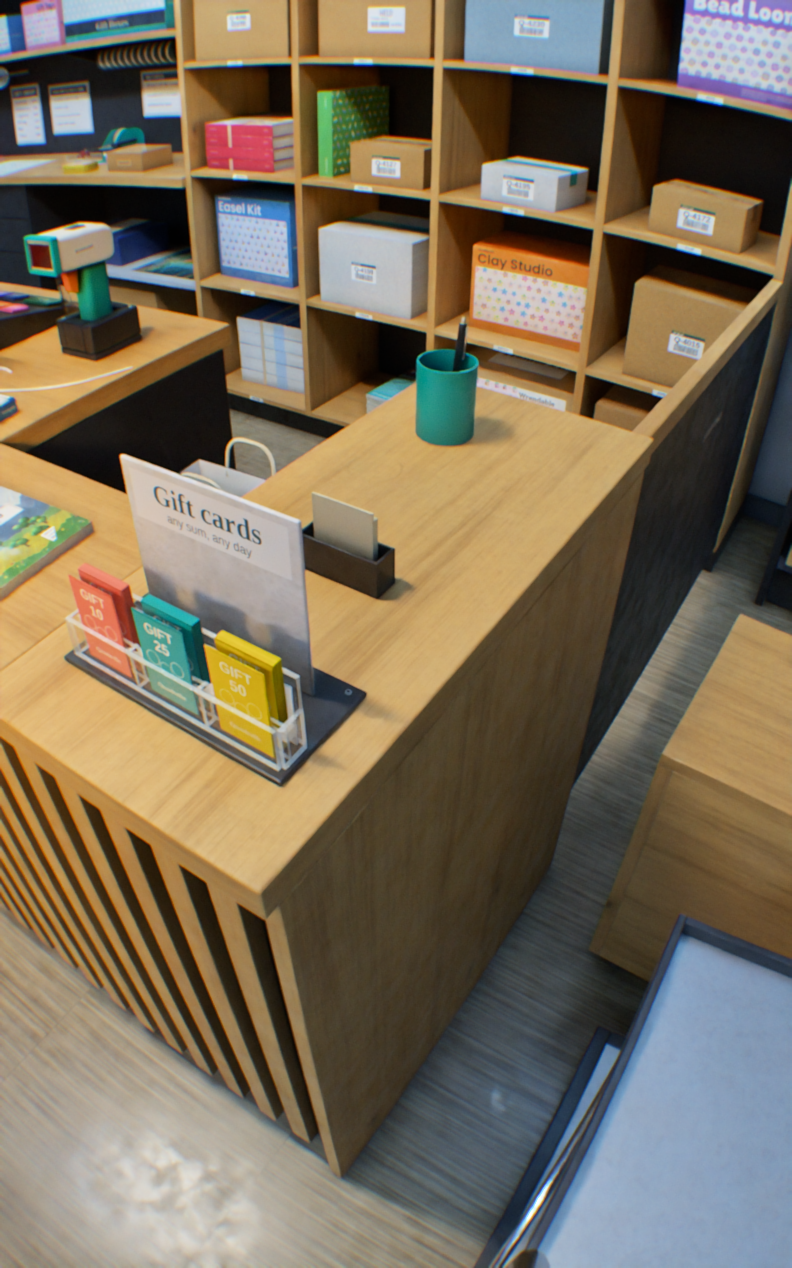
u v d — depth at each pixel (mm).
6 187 2908
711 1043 788
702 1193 670
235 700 592
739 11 1432
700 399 1289
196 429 1320
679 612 2209
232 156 2356
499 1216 1124
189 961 851
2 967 1408
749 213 1710
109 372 1134
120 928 934
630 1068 772
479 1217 1123
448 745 753
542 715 1032
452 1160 1194
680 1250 629
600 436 1005
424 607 751
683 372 2030
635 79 1681
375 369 3012
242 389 2920
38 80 2978
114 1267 1030
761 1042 785
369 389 2920
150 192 3076
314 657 700
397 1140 1219
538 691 967
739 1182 674
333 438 984
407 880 808
